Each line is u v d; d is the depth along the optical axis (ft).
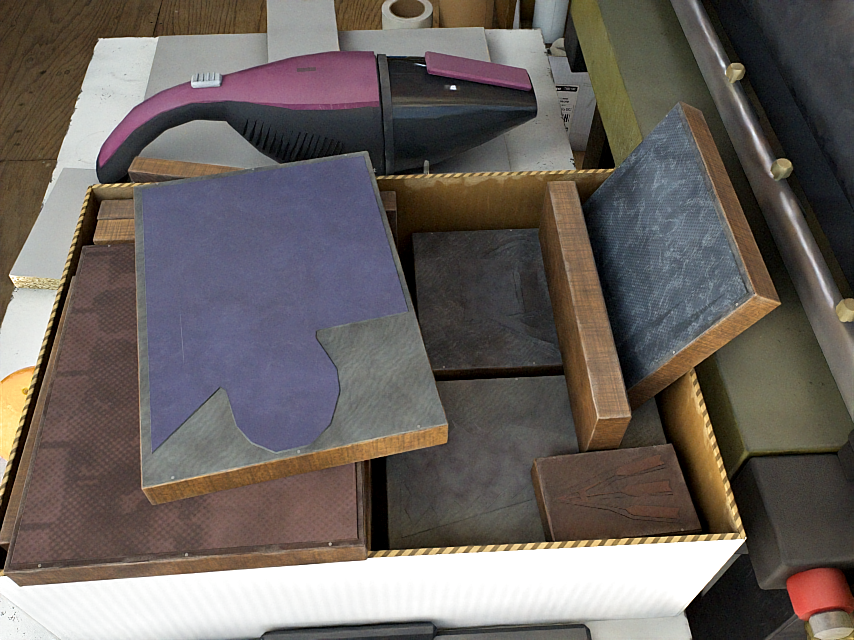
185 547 1.376
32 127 6.640
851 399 1.620
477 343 1.982
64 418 1.528
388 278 1.651
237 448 1.412
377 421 1.448
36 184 6.227
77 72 7.101
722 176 1.754
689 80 2.408
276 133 2.431
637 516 1.627
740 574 2.278
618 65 2.457
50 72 7.097
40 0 7.793
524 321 2.024
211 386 1.486
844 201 2.205
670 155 1.852
